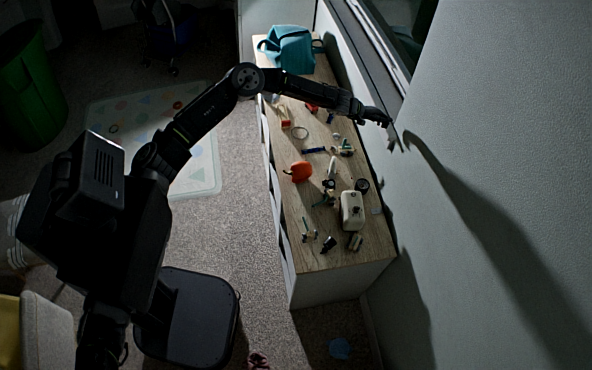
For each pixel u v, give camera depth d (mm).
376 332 1574
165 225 790
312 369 1569
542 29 435
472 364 774
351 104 1014
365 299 1686
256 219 1972
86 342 511
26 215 571
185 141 805
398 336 1305
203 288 1505
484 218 731
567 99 424
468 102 733
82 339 507
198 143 2211
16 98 1662
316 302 1659
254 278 1798
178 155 795
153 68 2602
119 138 2207
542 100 490
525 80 524
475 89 694
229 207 2000
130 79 2532
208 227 1929
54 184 443
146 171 740
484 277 739
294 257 1217
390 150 1233
